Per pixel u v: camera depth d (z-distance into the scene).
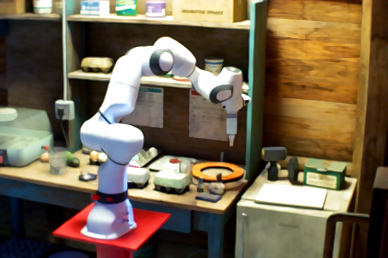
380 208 0.860
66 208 3.804
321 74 3.073
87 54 3.369
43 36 3.451
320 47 3.044
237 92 2.696
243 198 2.774
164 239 3.610
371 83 2.211
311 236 2.635
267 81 3.178
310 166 2.887
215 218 2.688
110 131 2.251
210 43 3.124
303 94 3.128
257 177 3.029
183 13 2.922
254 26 2.802
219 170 3.117
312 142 3.169
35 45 3.484
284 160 3.154
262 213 2.689
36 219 3.910
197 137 3.266
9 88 3.616
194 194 2.799
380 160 2.265
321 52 3.048
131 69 2.294
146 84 3.299
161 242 3.621
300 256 2.674
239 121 3.168
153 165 3.119
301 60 3.092
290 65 3.118
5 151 3.066
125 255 2.374
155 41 3.224
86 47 3.350
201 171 3.099
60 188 2.949
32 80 3.545
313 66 3.078
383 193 0.854
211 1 2.856
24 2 3.330
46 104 3.549
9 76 3.596
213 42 3.117
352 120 3.070
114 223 2.277
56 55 3.450
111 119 2.309
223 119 3.193
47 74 3.499
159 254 3.649
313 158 3.189
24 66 3.543
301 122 3.166
